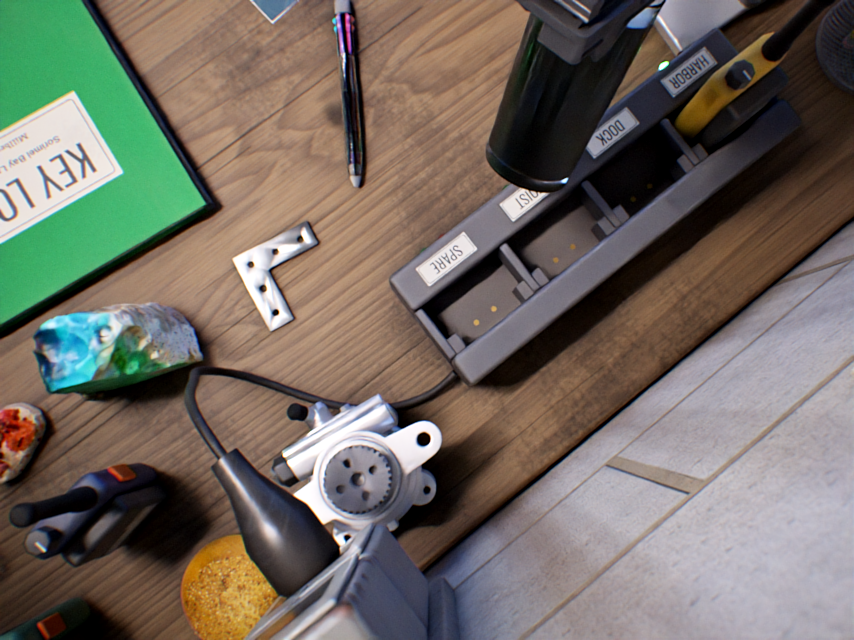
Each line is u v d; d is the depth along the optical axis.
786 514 0.301
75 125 0.716
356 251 0.739
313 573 0.490
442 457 0.726
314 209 0.741
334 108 0.751
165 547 0.704
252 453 0.716
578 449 0.733
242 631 0.670
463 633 0.465
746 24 0.784
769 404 0.440
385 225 0.743
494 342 0.677
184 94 0.744
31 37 0.722
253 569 0.676
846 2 0.738
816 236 0.767
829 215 0.770
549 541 0.513
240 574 0.672
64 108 0.717
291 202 0.740
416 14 0.765
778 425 0.398
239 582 0.671
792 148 0.774
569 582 0.411
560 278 0.686
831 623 0.219
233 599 0.668
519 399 0.735
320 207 0.741
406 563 0.534
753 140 0.708
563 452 0.734
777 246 0.764
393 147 0.751
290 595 0.491
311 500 0.627
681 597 0.301
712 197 0.765
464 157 0.754
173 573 0.702
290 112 0.748
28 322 0.716
